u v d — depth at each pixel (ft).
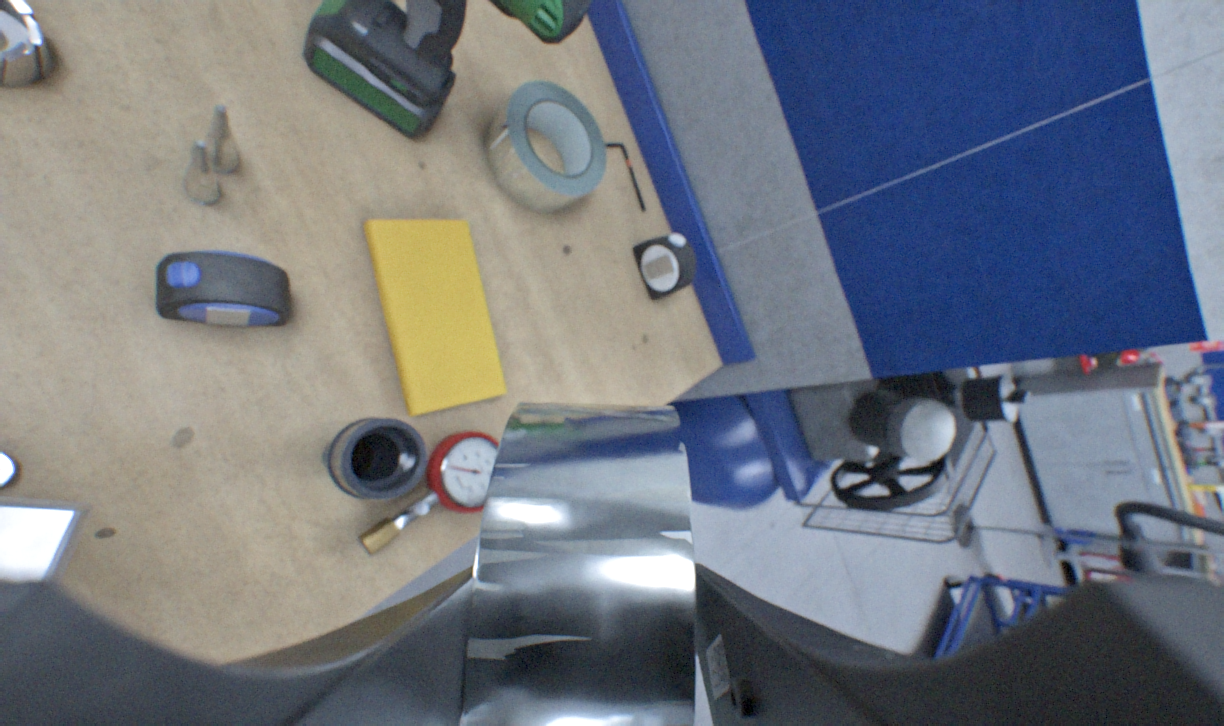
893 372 1.844
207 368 1.180
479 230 1.659
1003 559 12.766
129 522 1.072
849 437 3.761
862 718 0.179
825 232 1.812
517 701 0.365
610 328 1.950
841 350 1.949
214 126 1.101
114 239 1.115
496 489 0.417
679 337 2.181
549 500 0.412
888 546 9.192
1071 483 14.154
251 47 1.324
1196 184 1.197
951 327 1.654
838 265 1.827
